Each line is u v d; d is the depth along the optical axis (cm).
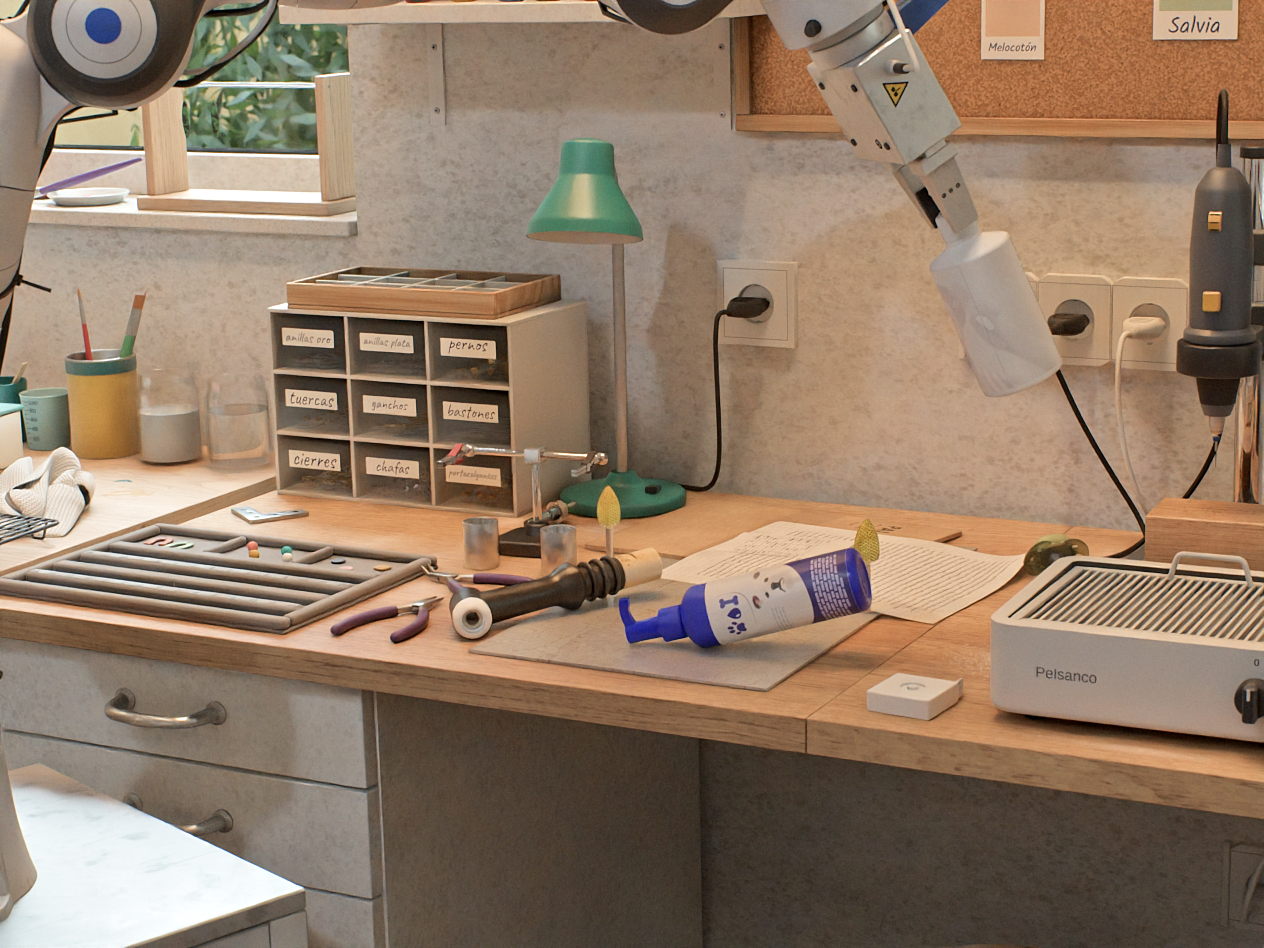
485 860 214.9
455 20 228.7
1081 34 219.2
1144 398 224.7
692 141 240.9
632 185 245.0
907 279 233.2
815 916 252.5
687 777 250.3
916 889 246.3
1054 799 237.2
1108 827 235.1
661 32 171.7
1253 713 160.6
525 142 249.8
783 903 254.0
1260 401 209.8
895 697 173.5
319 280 246.7
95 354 272.0
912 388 235.3
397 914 202.7
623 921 239.9
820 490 242.2
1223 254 195.7
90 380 265.5
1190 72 215.3
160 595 207.7
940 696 173.7
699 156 240.9
